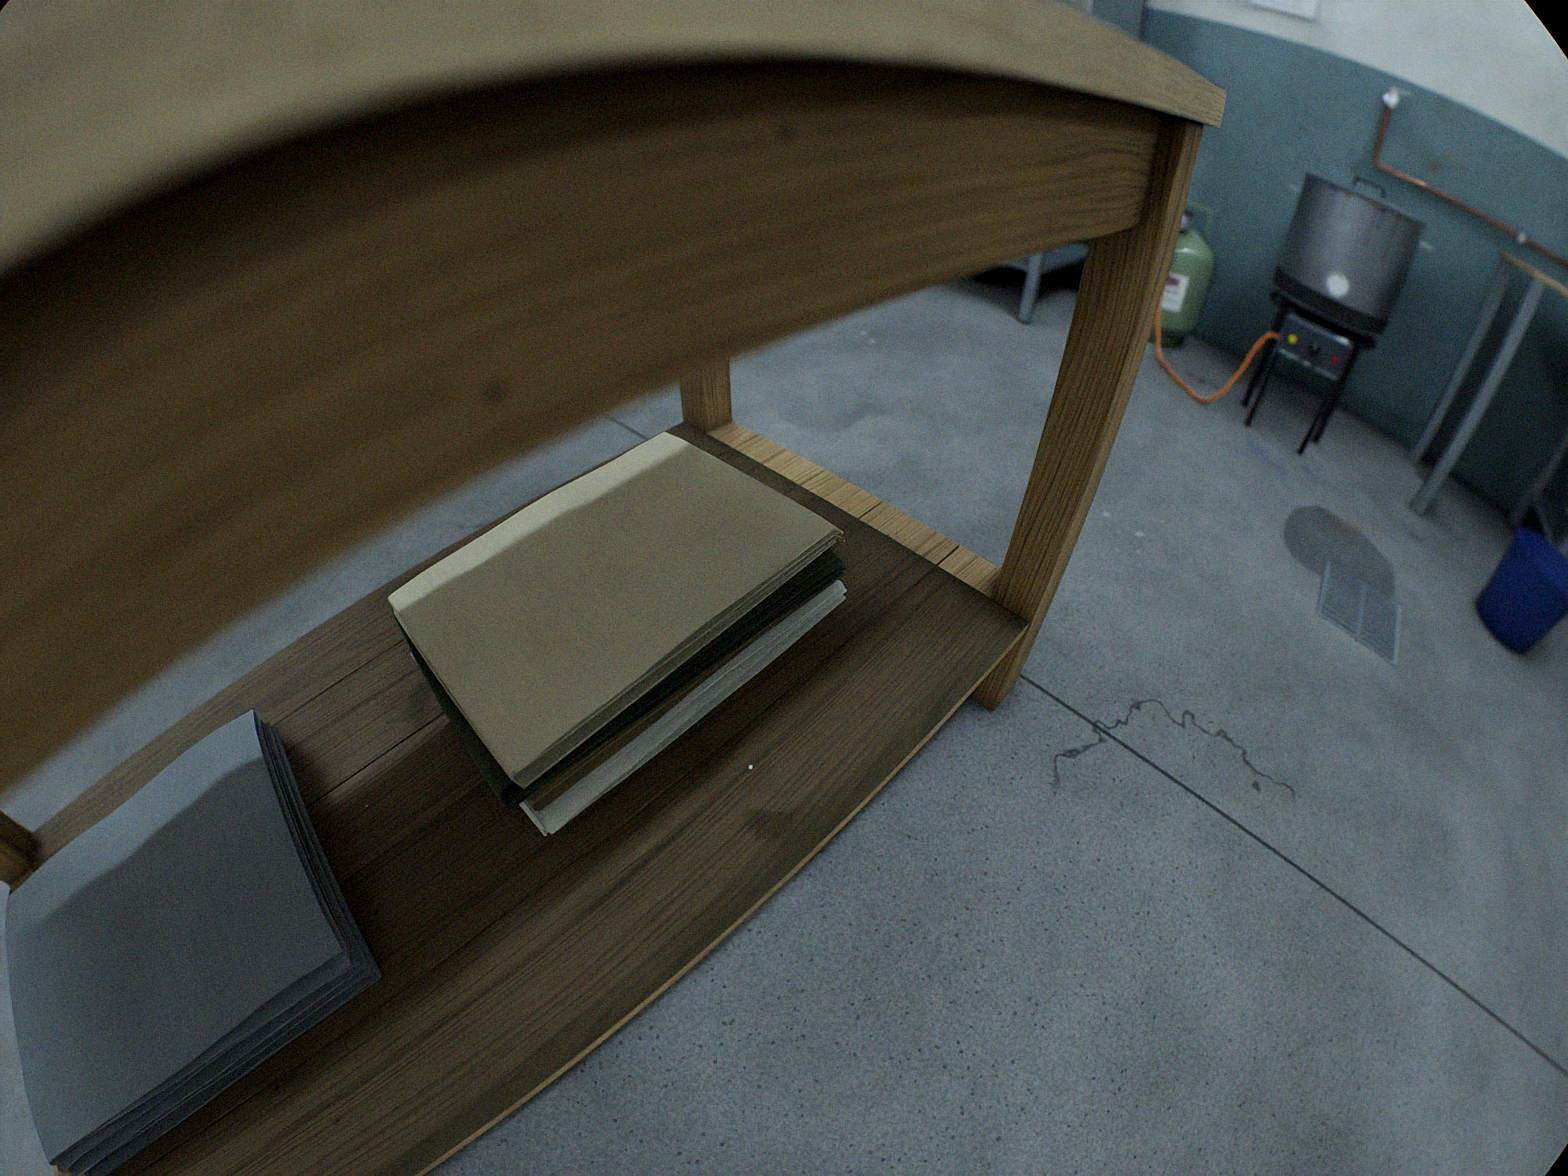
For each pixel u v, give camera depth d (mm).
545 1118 589
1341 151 1359
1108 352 562
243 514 129
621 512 809
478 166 127
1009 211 305
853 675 786
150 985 391
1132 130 362
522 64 94
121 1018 359
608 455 1529
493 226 139
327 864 568
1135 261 488
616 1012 513
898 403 1690
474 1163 538
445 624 673
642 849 631
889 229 247
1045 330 2117
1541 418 1202
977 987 701
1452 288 1295
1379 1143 434
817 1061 648
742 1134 586
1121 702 997
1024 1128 569
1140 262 485
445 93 110
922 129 224
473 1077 458
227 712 735
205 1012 389
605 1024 504
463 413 163
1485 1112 391
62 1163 241
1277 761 889
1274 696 983
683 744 720
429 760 699
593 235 161
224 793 552
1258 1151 485
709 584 708
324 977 448
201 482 116
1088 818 855
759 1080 633
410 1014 493
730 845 634
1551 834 664
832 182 210
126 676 118
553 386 181
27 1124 376
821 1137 582
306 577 151
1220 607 1145
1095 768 913
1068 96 282
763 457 1120
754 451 1134
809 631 837
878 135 211
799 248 219
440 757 703
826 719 742
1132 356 557
